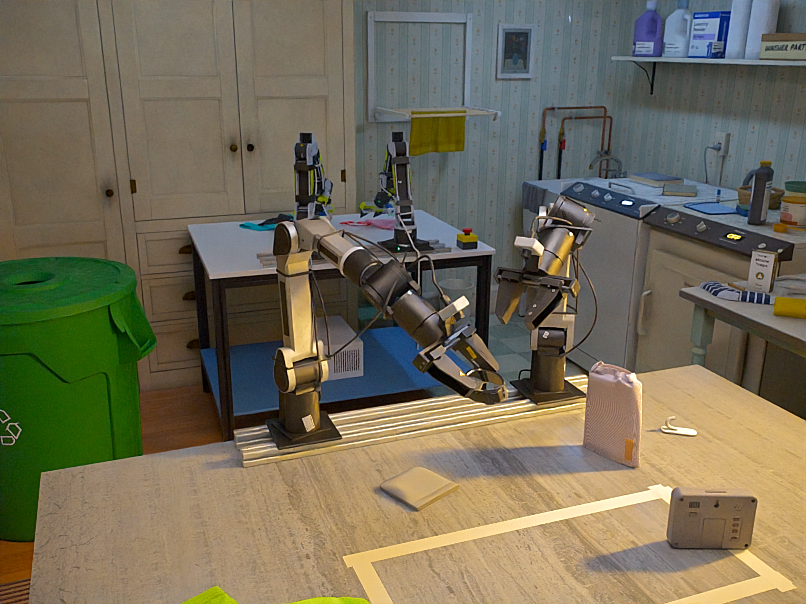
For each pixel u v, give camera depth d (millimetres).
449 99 4596
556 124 4892
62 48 3394
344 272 1338
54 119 3462
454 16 4444
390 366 3673
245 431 1623
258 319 4051
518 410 1737
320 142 3904
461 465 1553
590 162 5059
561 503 1428
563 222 1354
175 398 3885
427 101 4553
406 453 1597
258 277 3019
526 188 4733
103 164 3576
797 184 3429
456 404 1770
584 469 1542
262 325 4076
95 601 1176
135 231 3709
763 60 3586
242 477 1506
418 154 4204
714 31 3954
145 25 3480
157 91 3566
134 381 2943
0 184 3455
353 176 4005
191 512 1395
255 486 1476
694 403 1829
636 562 1270
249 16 3610
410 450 1609
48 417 2634
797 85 3719
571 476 1517
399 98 4488
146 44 3503
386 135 4525
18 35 3325
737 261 3125
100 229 3653
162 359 3943
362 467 1543
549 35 4701
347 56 3818
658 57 4314
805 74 3673
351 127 3927
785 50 3493
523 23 4621
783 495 1462
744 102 4024
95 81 3467
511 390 1816
